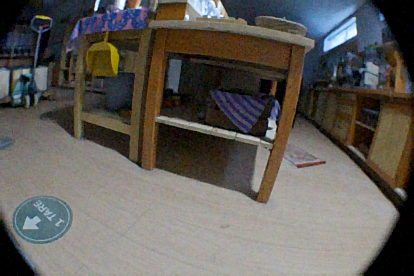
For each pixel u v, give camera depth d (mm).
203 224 698
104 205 686
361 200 904
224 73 2257
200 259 525
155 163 1075
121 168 1003
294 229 691
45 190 639
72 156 995
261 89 2599
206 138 1751
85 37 1043
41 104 2054
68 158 961
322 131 3049
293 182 1126
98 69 1065
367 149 1552
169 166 1131
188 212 758
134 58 3198
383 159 1076
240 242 618
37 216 483
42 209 528
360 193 997
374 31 1866
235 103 876
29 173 698
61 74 3781
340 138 2134
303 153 1698
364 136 1818
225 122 932
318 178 1211
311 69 6131
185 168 1140
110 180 869
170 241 585
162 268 466
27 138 1041
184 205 801
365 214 749
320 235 639
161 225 656
